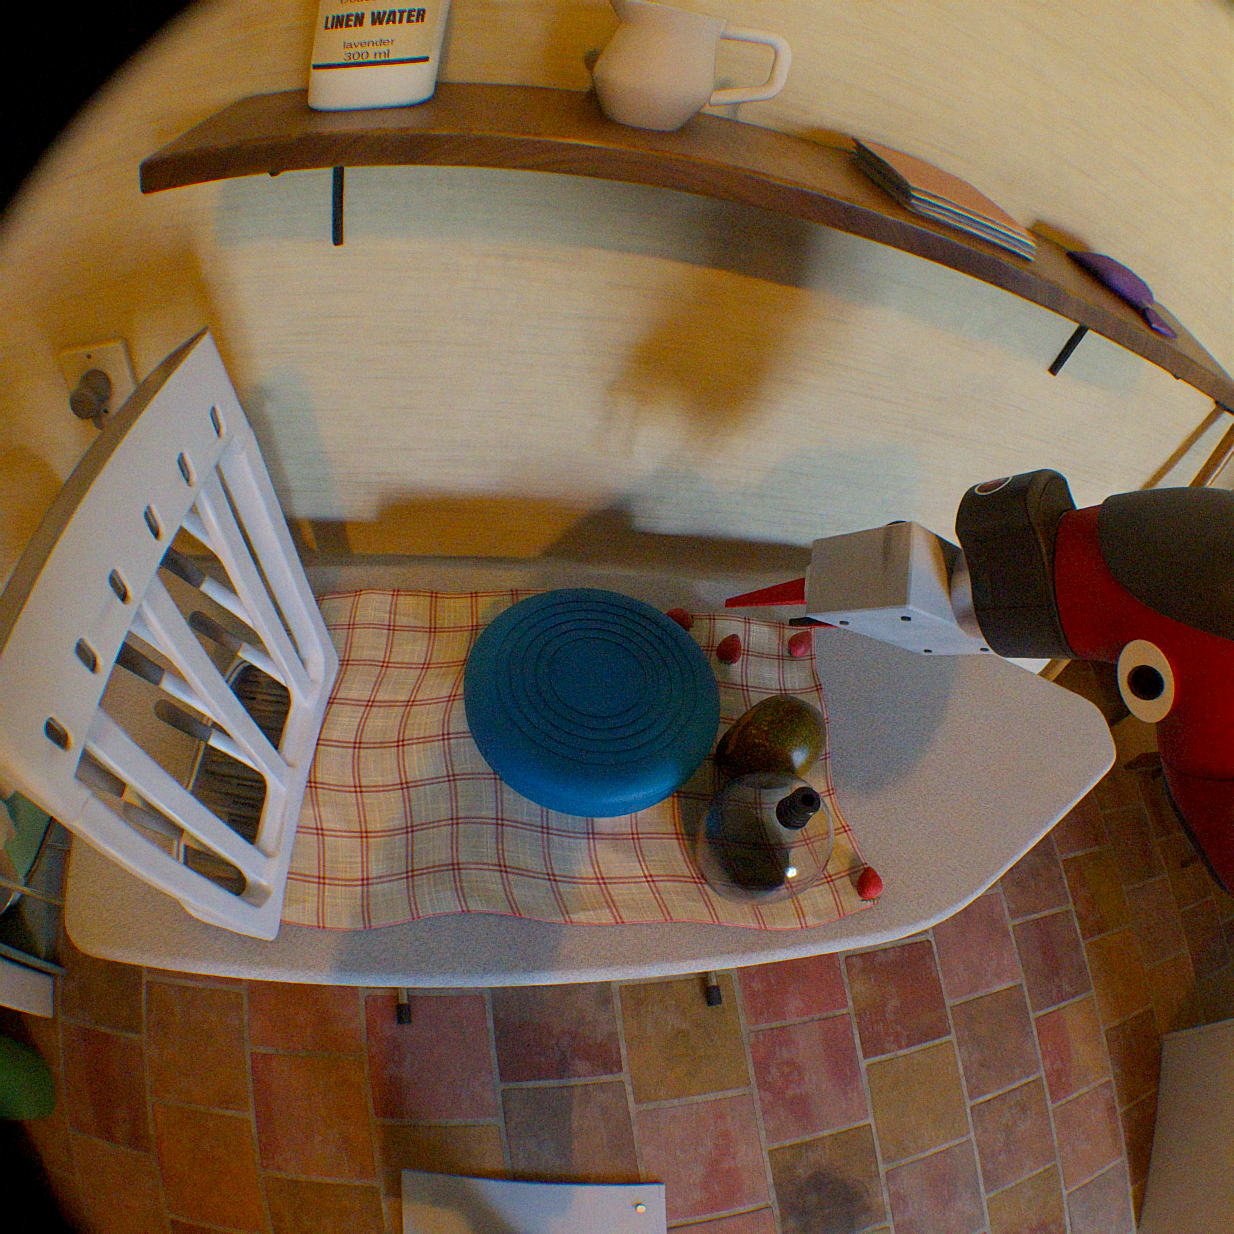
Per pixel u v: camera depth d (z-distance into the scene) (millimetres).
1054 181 399
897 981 1413
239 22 183
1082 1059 1411
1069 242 452
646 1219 989
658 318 497
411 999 1104
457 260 414
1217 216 405
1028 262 347
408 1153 939
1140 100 317
